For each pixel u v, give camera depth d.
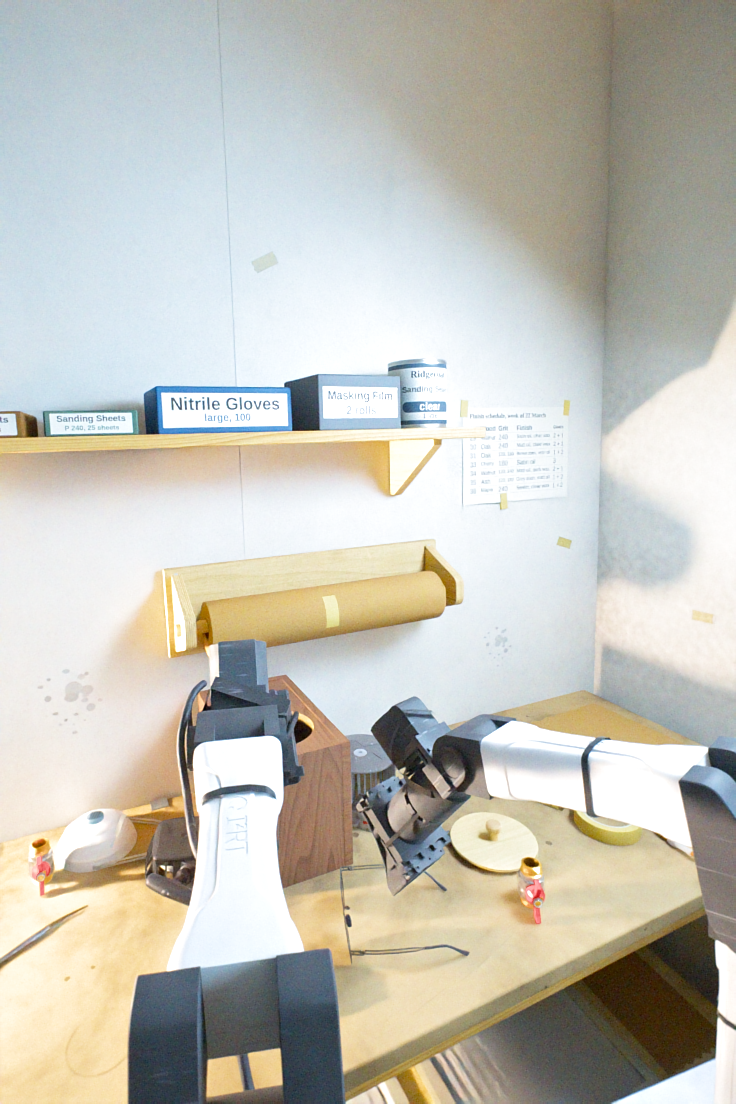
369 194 1.099
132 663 1.015
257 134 1.006
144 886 0.850
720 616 1.172
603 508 1.411
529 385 1.298
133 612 1.007
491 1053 1.091
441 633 1.273
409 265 1.148
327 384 0.923
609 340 1.359
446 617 1.273
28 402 0.910
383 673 1.224
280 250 1.043
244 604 0.971
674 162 1.185
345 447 1.134
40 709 0.963
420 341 1.176
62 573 0.955
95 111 0.905
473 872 0.857
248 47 0.985
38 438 0.751
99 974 0.710
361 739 1.124
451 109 1.149
